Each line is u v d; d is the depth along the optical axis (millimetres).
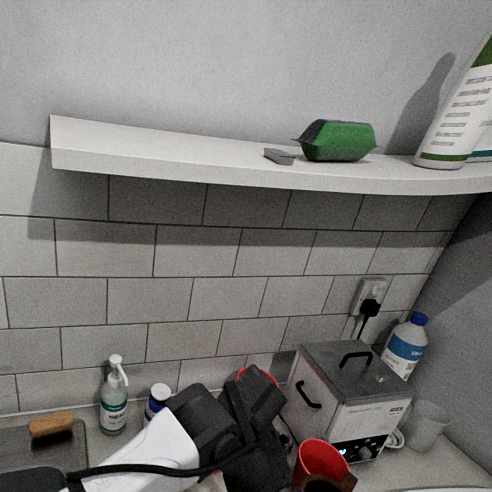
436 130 678
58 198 640
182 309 835
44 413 856
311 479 604
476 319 934
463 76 656
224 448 388
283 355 1015
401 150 810
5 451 764
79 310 758
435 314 1016
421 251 969
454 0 704
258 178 524
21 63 546
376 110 747
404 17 685
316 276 907
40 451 775
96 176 640
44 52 547
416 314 977
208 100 642
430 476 895
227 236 775
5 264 669
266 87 660
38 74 557
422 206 895
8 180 605
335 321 1007
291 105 689
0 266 668
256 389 440
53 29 539
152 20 566
